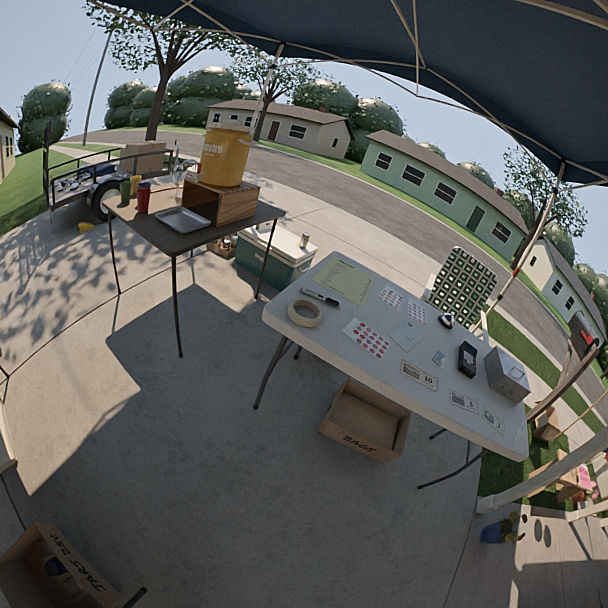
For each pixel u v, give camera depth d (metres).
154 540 0.450
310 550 0.637
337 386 1.455
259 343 1.540
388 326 0.814
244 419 1.121
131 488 0.611
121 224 2.099
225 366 1.329
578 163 0.540
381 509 0.863
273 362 0.954
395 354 0.713
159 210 1.036
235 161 0.932
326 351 0.655
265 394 1.274
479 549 0.509
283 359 1.500
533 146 0.888
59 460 0.465
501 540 0.419
